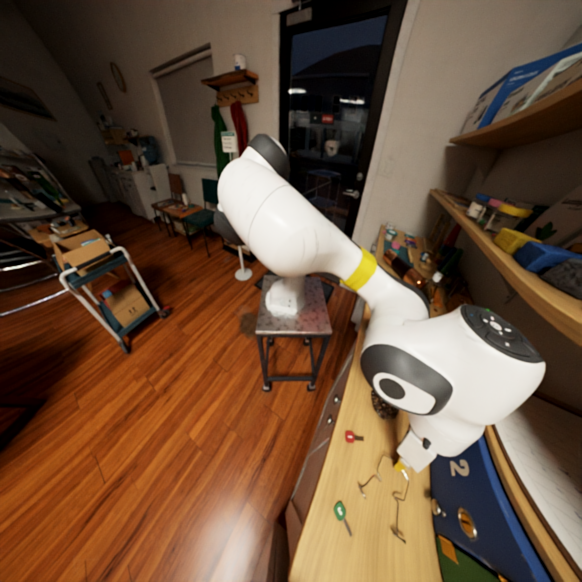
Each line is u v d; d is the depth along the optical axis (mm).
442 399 146
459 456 264
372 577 224
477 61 733
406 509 276
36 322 1349
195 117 2013
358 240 1659
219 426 986
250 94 1423
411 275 767
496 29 685
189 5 1288
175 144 2482
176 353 1300
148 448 850
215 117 1652
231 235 324
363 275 266
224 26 1238
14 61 2830
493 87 638
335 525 264
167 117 2268
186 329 1471
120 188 3503
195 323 1526
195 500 729
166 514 679
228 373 1232
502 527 188
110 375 1103
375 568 229
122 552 603
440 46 766
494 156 748
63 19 2297
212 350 1352
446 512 247
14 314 1399
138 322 1293
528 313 426
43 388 988
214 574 581
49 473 740
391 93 968
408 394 166
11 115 2884
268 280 965
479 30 701
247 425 1007
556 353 351
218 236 2794
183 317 1563
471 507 218
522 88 523
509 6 661
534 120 396
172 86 1931
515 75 569
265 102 1436
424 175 1111
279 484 814
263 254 218
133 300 1246
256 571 490
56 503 682
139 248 2423
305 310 821
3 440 803
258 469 854
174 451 862
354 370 493
